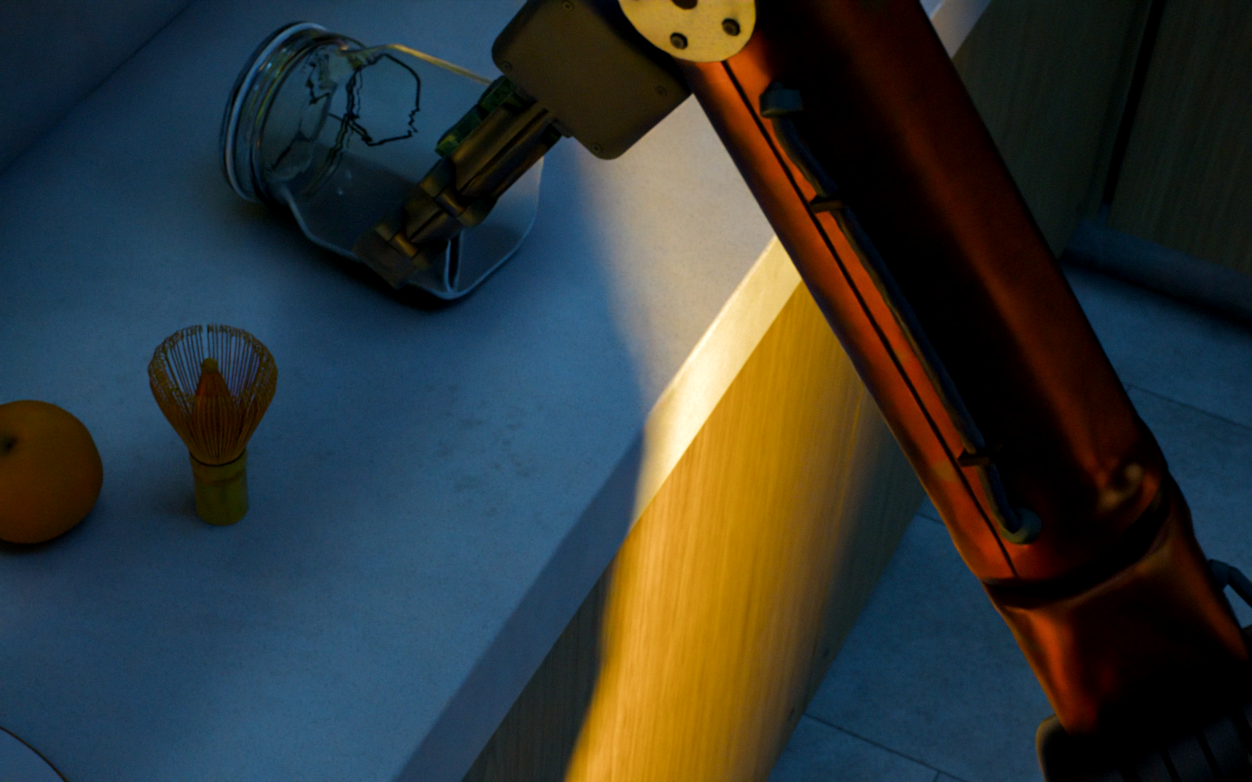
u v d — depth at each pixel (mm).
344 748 1070
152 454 1196
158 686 1090
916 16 699
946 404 715
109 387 1229
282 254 1312
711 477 1464
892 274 697
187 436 1138
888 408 740
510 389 1244
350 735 1075
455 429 1220
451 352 1262
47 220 1323
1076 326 745
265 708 1084
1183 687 762
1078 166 2453
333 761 1064
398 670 1104
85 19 1373
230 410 1117
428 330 1273
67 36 1362
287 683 1095
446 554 1158
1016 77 1939
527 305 1292
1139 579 746
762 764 1994
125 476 1184
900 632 2330
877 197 690
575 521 1179
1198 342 2661
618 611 1372
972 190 710
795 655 1954
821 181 681
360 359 1254
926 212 695
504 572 1151
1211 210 2531
